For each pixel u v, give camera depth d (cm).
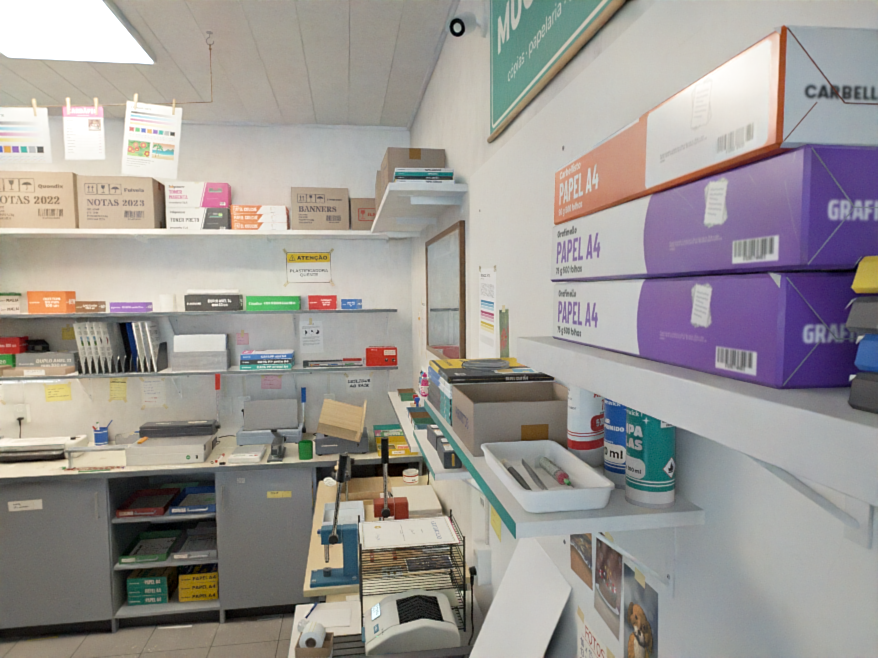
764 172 26.9
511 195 147.7
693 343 32.0
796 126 25.0
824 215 24.8
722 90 28.9
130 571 342.6
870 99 25.4
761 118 26.1
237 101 332.0
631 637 88.5
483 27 176.4
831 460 20.2
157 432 339.2
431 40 254.2
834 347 25.8
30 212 332.8
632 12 88.7
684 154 32.3
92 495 311.1
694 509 69.9
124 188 338.7
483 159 185.1
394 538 183.5
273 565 327.7
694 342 31.9
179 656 298.5
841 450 19.8
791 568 56.2
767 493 59.2
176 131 243.9
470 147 203.7
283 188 379.7
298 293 385.7
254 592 327.2
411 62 278.2
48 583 310.9
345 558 209.2
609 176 42.1
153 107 242.6
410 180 213.9
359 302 376.4
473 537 202.1
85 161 361.3
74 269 364.7
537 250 128.6
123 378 373.3
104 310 358.2
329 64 279.7
